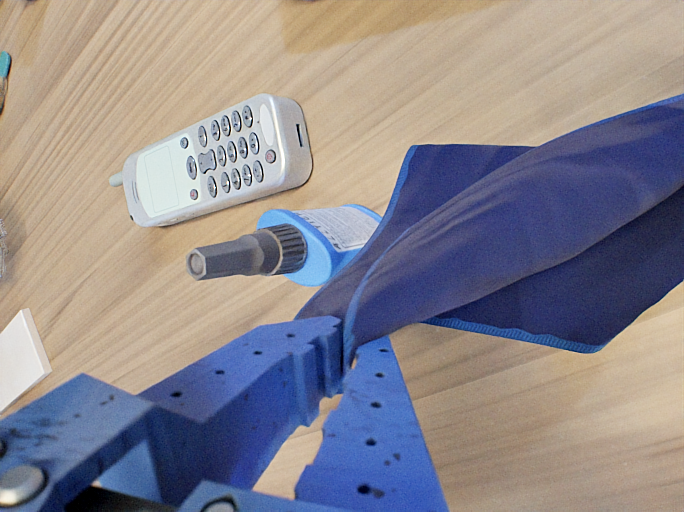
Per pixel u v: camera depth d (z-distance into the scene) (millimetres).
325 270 184
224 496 56
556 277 198
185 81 299
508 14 196
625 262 182
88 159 365
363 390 88
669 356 180
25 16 396
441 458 238
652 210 176
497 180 140
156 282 338
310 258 185
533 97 196
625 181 129
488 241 118
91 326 391
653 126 142
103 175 357
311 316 148
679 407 180
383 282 117
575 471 204
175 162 278
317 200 258
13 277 460
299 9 249
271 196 274
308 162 251
